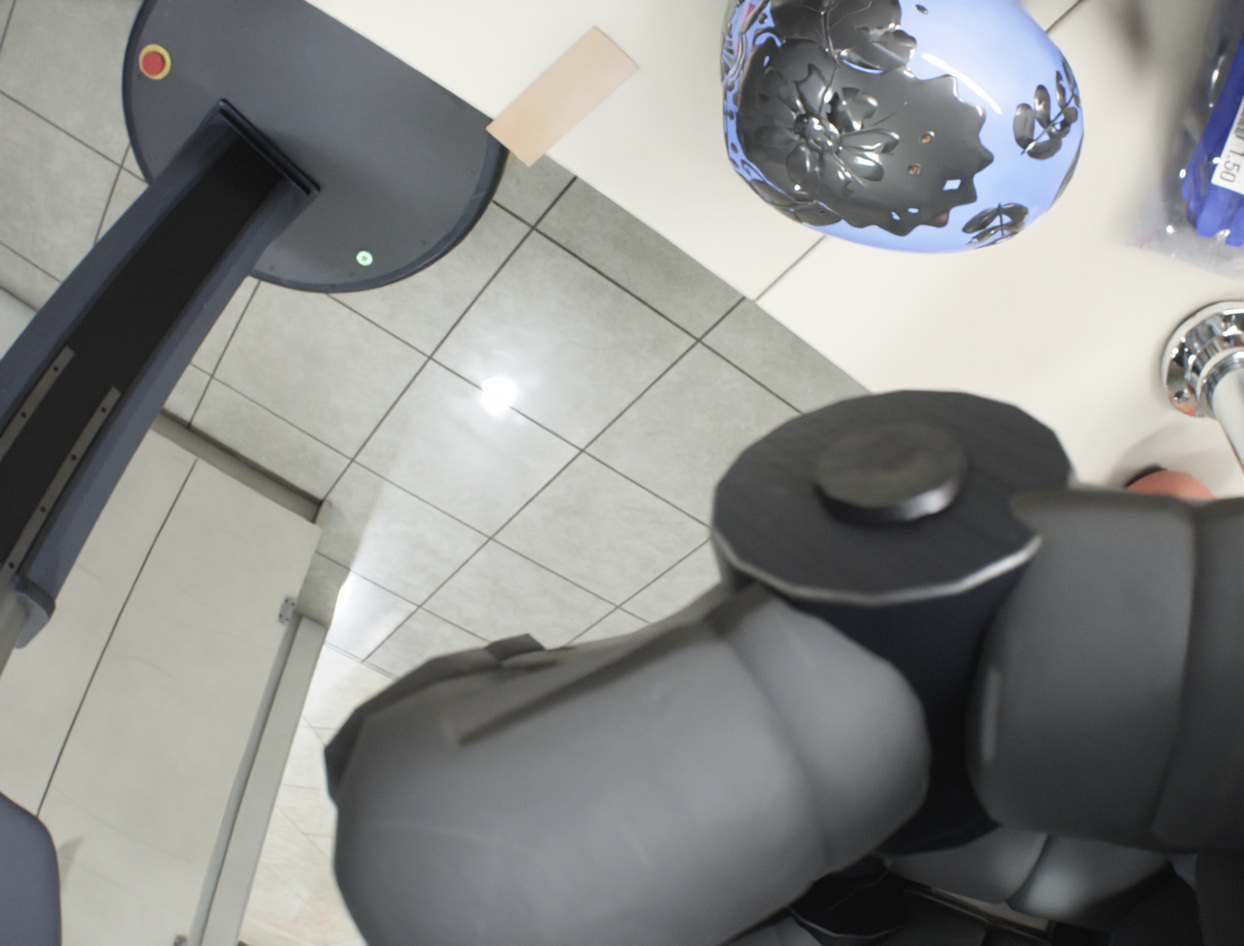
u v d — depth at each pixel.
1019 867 0.050
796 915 0.060
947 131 0.221
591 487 1.786
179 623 1.492
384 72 0.975
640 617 2.056
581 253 1.432
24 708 1.209
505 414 1.676
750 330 1.505
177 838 1.270
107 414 0.728
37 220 1.435
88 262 0.785
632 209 0.373
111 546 1.477
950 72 0.213
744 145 0.247
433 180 1.071
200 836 1.299
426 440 1.738
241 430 1.765
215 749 1.407
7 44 1.183
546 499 1.820
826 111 0.224
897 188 0.234
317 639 2.178
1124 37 0.292
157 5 0.911
